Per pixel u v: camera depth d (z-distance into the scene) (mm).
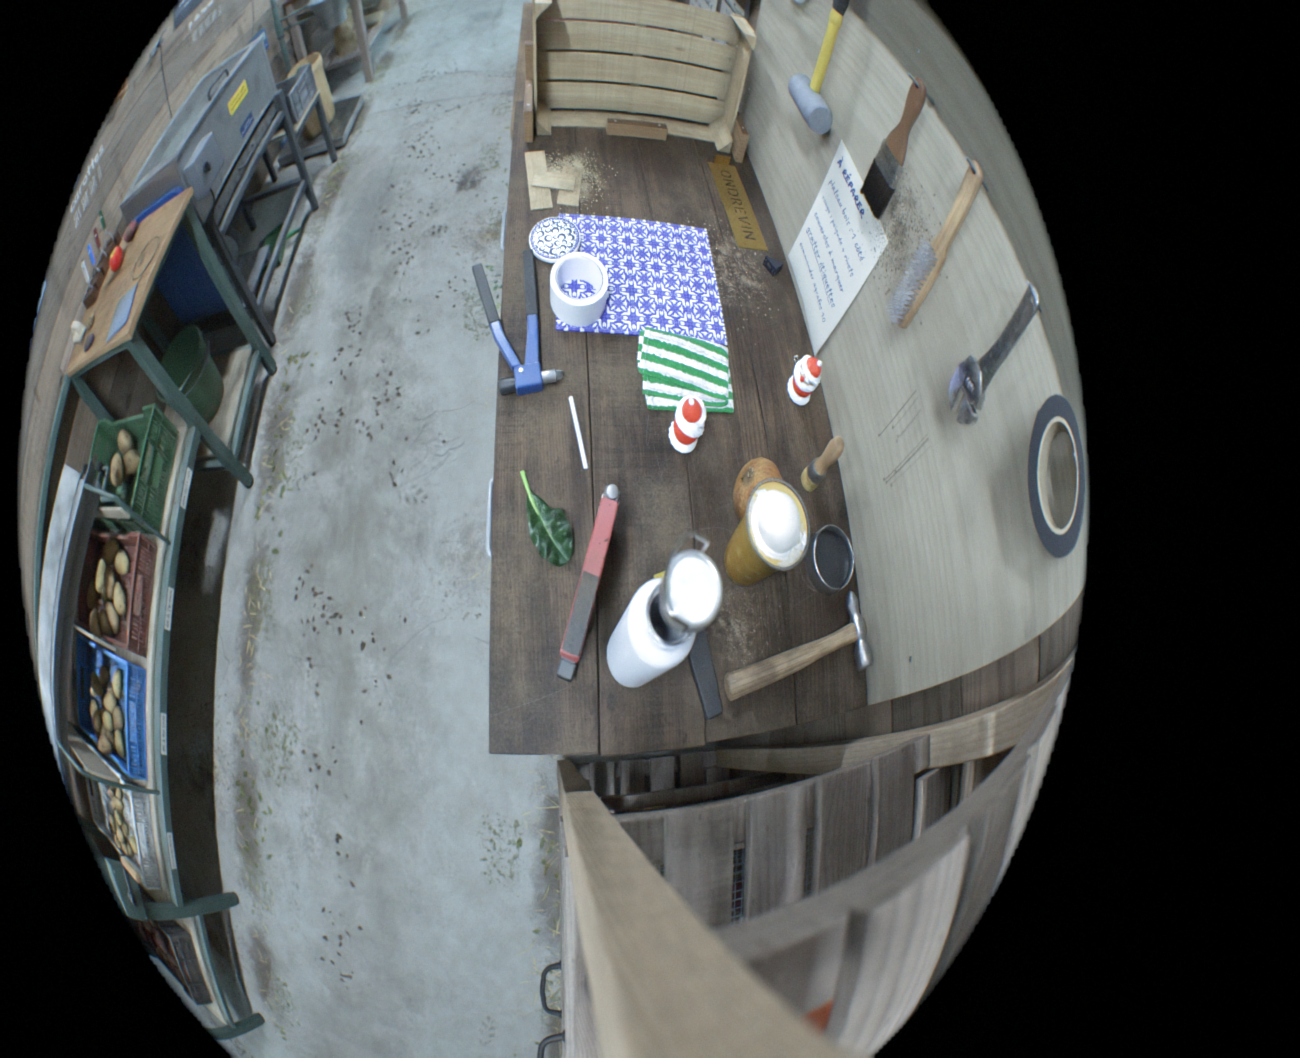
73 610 707
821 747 703
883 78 411
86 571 1037
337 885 1227
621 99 980
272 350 1866
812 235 745
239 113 1284
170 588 1105
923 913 90
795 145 751
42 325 545
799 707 606
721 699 614
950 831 122
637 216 888
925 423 482
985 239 295
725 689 612
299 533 1606
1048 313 188
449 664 1480
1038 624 235
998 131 171
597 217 880
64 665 603
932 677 445
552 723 608
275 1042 900
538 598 659
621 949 133
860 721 653
